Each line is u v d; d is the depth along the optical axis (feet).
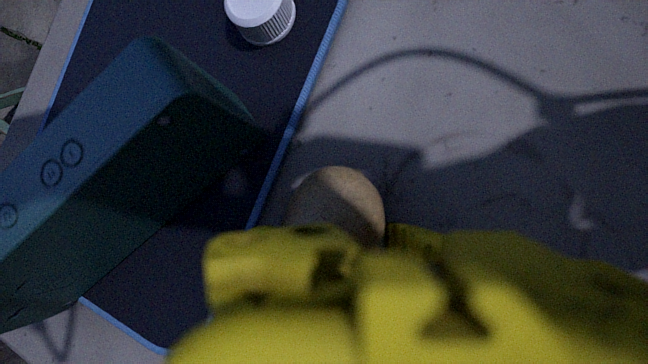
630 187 0.362
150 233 0.487
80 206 0.318
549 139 0.387
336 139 0.456
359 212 0.300
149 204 0.406
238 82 0.487
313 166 0.461
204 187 0.470
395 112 0.437
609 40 0.379
